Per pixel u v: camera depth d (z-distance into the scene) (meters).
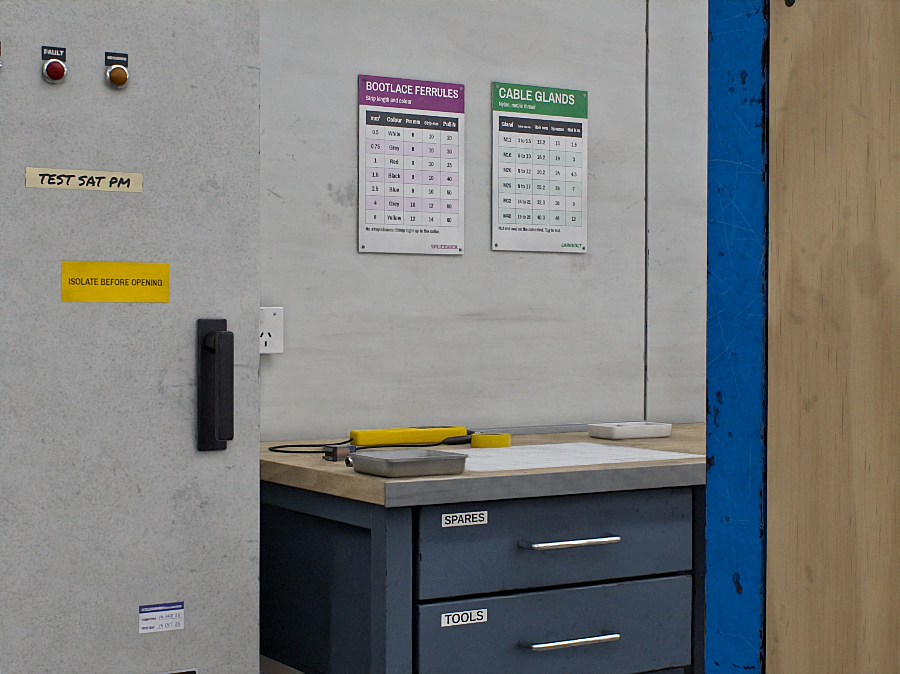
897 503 0.798
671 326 2.992
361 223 2.619
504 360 2.785
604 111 2.898
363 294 2.628
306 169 2.567
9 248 1.869
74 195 1.911
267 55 2.526
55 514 1.904
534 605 2.077
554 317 2.842
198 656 2.007
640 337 2.951
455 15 2.719
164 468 1.979
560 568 2.099
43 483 1.895
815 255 0.846
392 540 1.962
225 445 2.016
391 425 2.661
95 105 1.924
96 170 1.926
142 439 1.963
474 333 2.749
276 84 2.536
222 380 1.966
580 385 2.876
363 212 2.621
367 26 2.625
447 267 2.717
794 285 0.859
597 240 2.893
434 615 1.993
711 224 0.915
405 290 2.672
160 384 1.975
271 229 2.535
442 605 1.999
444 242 2.708
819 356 0.844
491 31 2.760
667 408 2.989
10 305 1.871
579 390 2.875
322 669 2.200
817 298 0.845
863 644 0.818
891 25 0.800
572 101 2.852
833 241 0.835
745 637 0.892
